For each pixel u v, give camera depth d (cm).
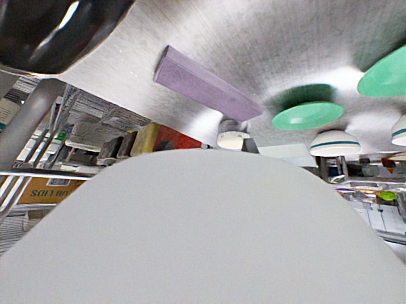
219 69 14.8
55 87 21.4
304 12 9.4
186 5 9.7
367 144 31.0
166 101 21.8
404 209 397.7
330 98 17.5
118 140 95.6
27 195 61.6
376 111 19.2
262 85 16.4
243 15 9.9
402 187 91.7
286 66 13.6
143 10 10.2
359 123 22.7
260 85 16.5
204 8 9.7
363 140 29.1
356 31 10.2
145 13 10.4
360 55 11.9
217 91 15.9
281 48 12.0
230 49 12.5
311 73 14.1
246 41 11.7
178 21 10.7
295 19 9.9
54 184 67.9
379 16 9.2
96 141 129.8
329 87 15.7
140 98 21.7
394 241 424.7
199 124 29.2
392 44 10.8
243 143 5.8
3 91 18.0
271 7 9.3
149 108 24.5
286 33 10.8
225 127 25.2
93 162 337.8
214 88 15.4
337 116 18.6
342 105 18.6
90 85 19.7
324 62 12.8
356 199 214.9
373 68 11.4
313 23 10.0
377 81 13.4
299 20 9.9
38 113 19.8
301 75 14.5
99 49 13.8
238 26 10.6
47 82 20.7
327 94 16.9
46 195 65.5
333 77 14.4
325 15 9.5
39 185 64.3
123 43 12.9
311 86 15.9
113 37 12.4
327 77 14.4
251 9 9.5
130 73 16.6
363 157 121.9
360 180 99.6
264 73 14.7
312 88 16.1
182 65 13.0
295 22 10.0
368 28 10.0
